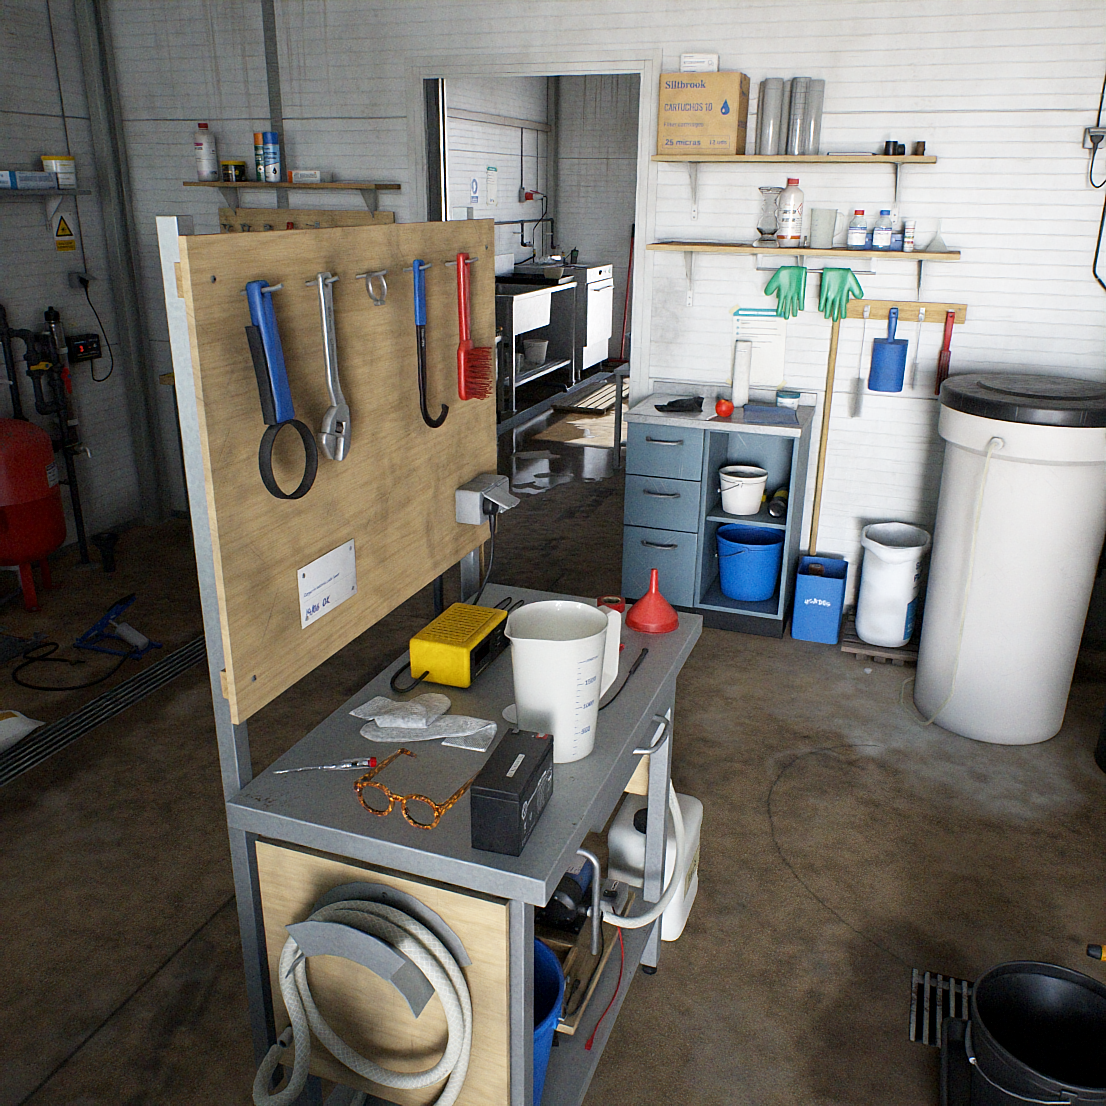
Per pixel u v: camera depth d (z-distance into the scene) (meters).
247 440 1.277
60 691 3.480
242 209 4.543
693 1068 2.021
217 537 1.248
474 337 1.870
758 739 3.234
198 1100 1.936
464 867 1.267
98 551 4.800
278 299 1.300
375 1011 1.398
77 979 2.226
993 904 2.498
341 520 1.514
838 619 3.885
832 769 3.071
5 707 3.369
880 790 2.967
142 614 4.107
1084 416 2.793
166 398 5.067
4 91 4.128
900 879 2.584
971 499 3.048
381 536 1.636
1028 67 3.378
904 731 3.293
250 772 1.430
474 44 3.985
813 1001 2.192
